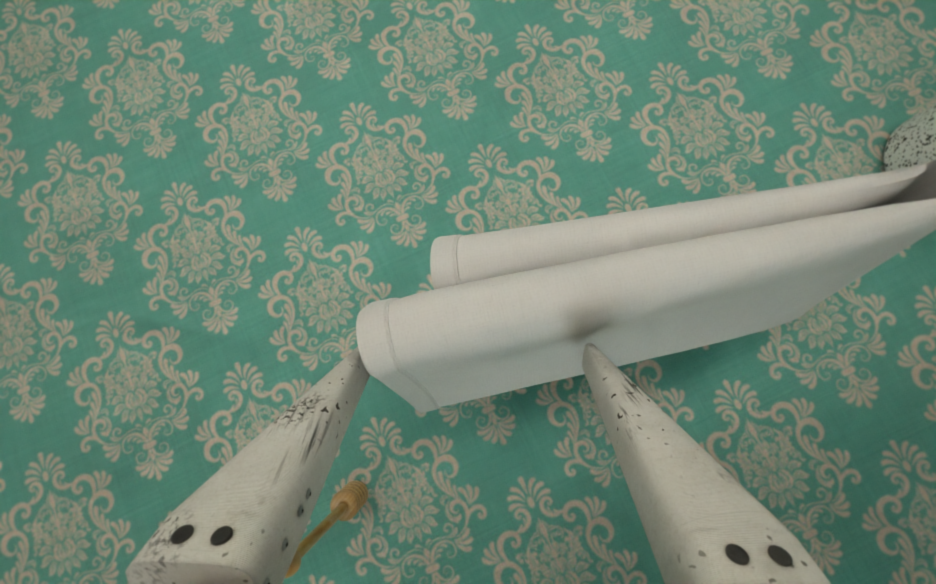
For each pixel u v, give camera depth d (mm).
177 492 309
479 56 353
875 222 137
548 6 358
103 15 380
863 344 300
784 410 296
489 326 146
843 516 283
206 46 369
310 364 319
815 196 150
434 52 356
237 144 352
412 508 298
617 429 135
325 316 324
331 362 318
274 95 358
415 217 333
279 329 324
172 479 310
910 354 297
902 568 276
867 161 322
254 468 109
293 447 117
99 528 307
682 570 91
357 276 328
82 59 374
